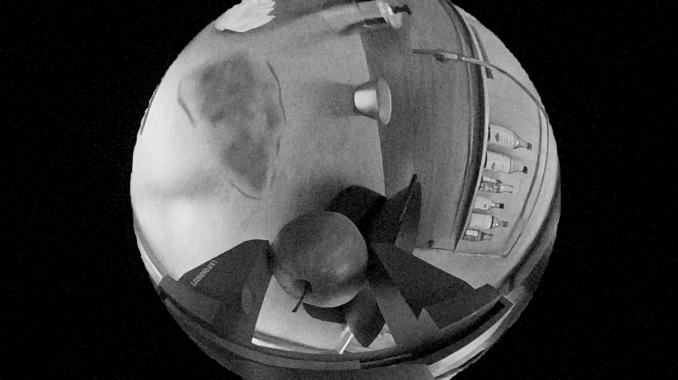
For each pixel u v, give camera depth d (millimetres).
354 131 453
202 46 85
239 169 203
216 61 123
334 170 399
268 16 145
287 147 272
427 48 421
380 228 315
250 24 131
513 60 196
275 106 234
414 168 757
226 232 193
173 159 116
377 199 440
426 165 721
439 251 979
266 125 228
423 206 855
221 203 184
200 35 59
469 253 890
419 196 534
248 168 215
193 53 78
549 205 411
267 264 101
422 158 711
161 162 99
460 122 541
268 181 250
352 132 445
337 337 567
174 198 122
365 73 463
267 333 248
